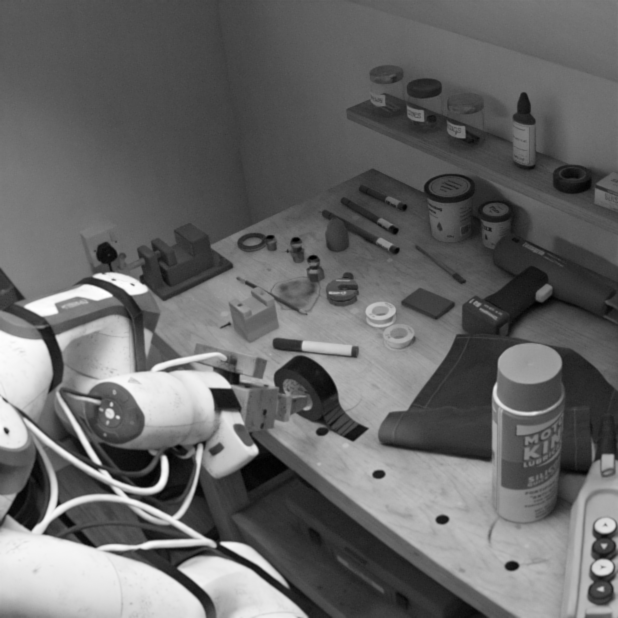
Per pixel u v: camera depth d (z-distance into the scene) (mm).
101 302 908
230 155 2355
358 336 1428
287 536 1729
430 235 1685
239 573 716
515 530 1039
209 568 703
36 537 570
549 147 1528
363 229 1692
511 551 1007
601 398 1229
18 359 760
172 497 2119
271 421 1083
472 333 1403
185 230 1599
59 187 2035
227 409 982
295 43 2002
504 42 1479
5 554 529
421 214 1754
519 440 982
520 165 1497
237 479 1770
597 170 1462
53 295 883
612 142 1419
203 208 2340
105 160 2104
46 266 2060
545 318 1434
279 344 1399
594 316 1426
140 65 2102
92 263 2109
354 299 1509
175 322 1483
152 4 2080
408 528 1057
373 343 1410
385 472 1152
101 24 2003
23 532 571
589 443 1139
